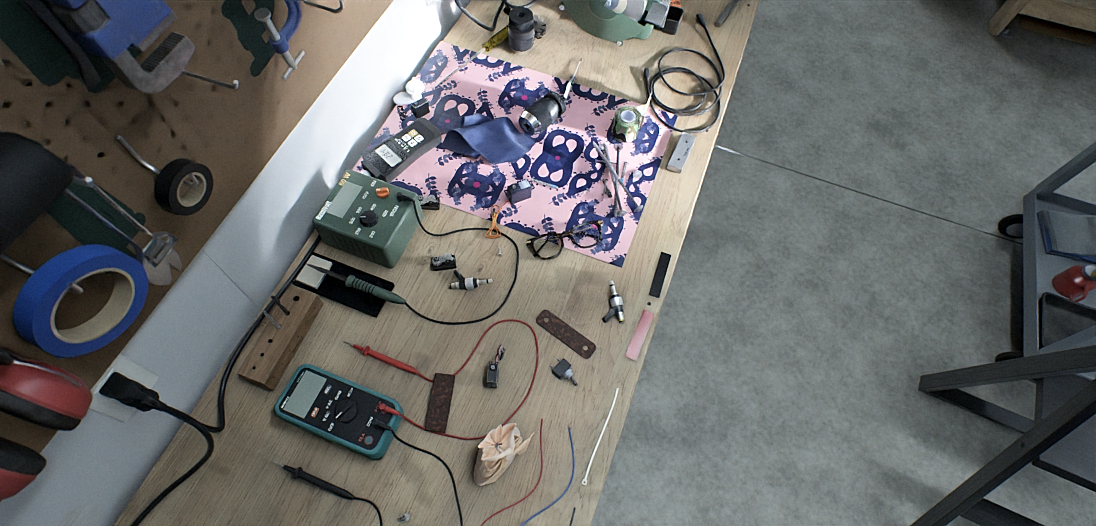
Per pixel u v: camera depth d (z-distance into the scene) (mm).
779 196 2265
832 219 2225
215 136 772
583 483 896
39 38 534
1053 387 1428
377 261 1045
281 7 807
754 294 2063
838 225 2213
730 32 1386
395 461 904
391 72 1206
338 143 1108
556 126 1227
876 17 2774
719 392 1892
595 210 1133
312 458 901
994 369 1582
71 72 570
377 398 911
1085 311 1879
